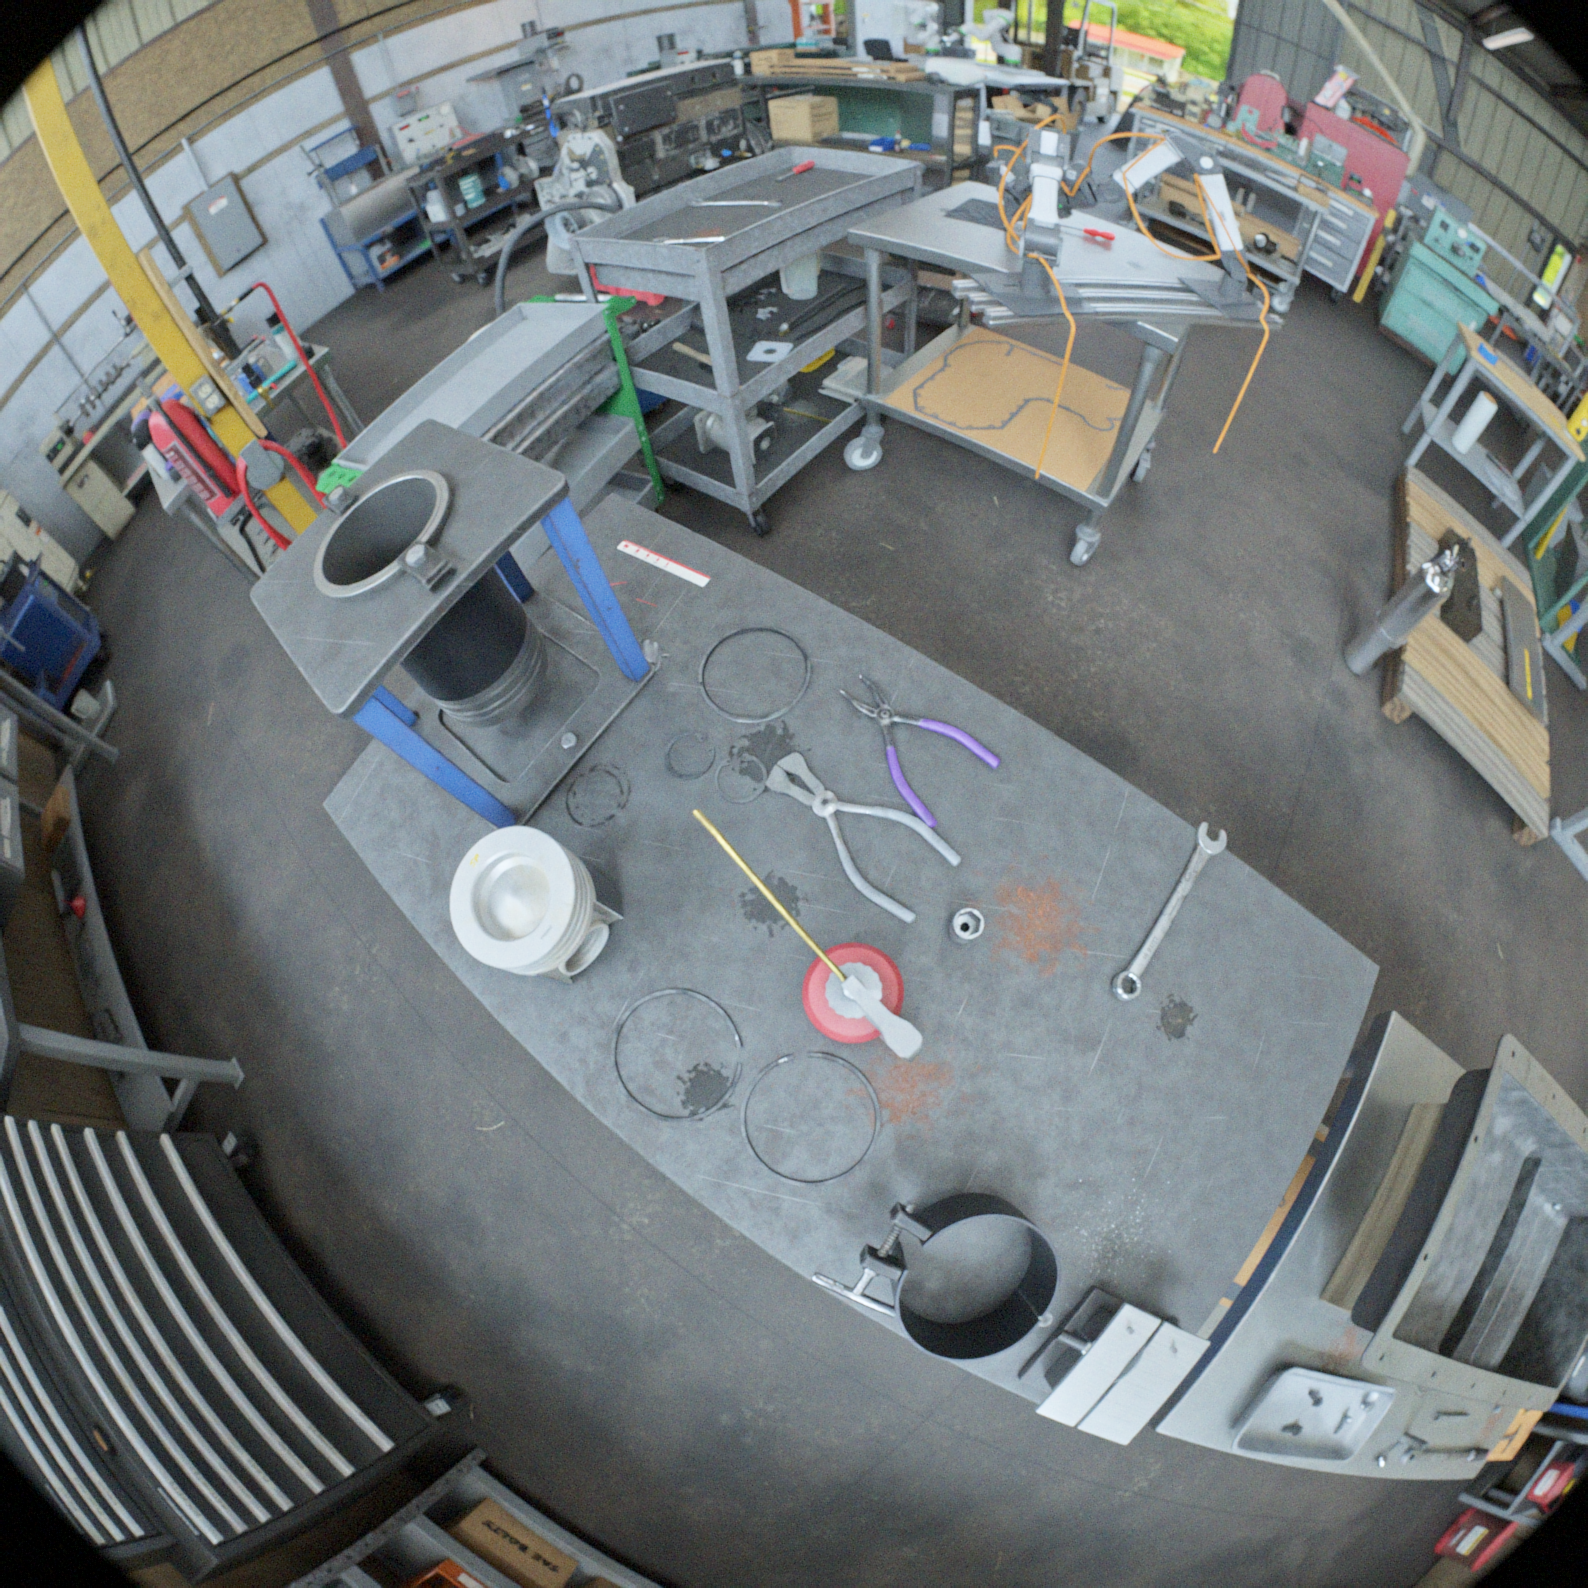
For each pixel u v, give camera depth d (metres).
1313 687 1.621
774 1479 0.922
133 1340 0.366
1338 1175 0.500
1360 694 1.602
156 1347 0.410
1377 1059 0.548
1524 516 1.615
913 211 1.295
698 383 1.557
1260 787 1.515
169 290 0.614
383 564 0.537
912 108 3.092
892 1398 1.014
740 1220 0.512
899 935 0.609
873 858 0.640
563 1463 0.928
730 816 0.666
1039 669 1.691
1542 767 1.292
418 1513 0.572
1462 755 1.385
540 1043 0.585
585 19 2.902
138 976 1.474
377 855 0.674
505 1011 0.599
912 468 2.020
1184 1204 0.477
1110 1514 0.761
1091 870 0.618
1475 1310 0.285
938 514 1.929
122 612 2.315
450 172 2.276
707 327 1.237
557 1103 1.336
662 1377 1.056
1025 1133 0.526
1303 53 2.627
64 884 1.398
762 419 1.801
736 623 0.759
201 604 2.170
